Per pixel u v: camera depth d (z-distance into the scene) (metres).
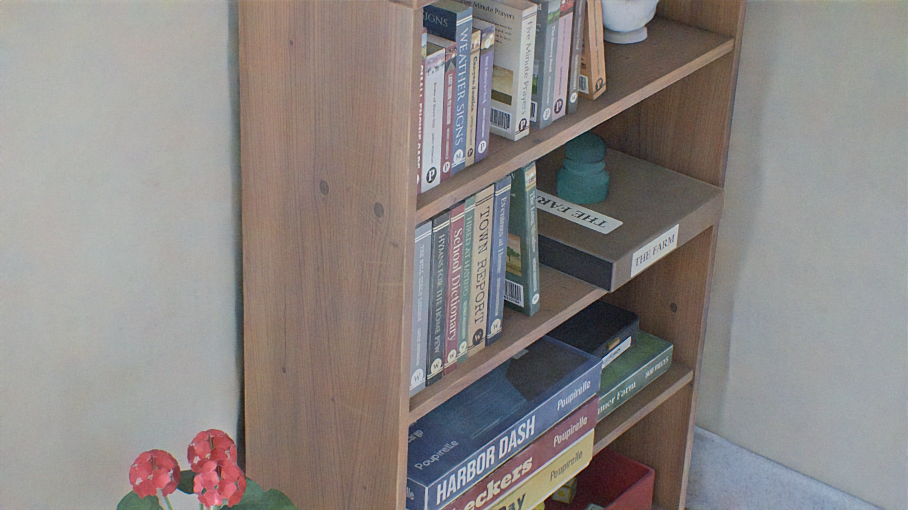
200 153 2.267
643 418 3.049
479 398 2.521
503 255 2.399
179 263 2.304
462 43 2.175
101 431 2.292
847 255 2.878
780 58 2.826
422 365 2.327
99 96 2.097
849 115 2.786
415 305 2.268
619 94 2.480
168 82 2.180
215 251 2.353
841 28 2.741
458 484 2.404
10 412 2.152
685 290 2.896
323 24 2.115
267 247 2.319
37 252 2.101
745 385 3.099
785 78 2.834
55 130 2.060
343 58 2.115
